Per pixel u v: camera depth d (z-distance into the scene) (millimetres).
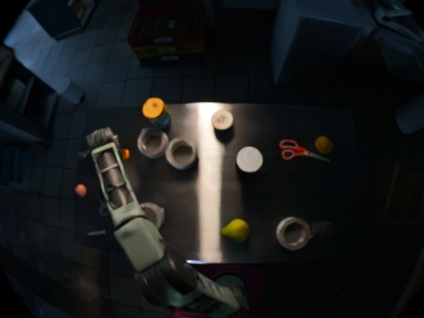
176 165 738
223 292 608
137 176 782
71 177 1733
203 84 1858
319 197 730
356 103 1754
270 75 1850
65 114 1891
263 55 1903
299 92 1799
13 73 1304
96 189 778
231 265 953
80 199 772
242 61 1896
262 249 702
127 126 830
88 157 810
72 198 1688
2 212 1685
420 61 1400
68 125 1857
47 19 1713
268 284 1461
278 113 809
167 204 753
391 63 1410
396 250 1414
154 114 706
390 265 1387
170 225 736
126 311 1441
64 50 2128
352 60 1376
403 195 1088
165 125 800
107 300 1467
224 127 756
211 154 786
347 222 701
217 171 771
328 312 1352
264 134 793
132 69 1947
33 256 1562
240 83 1843
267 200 739
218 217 735
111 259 1555
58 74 2035
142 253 398
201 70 1894
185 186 765
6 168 1508
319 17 982
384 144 1651
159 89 1872
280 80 1700
